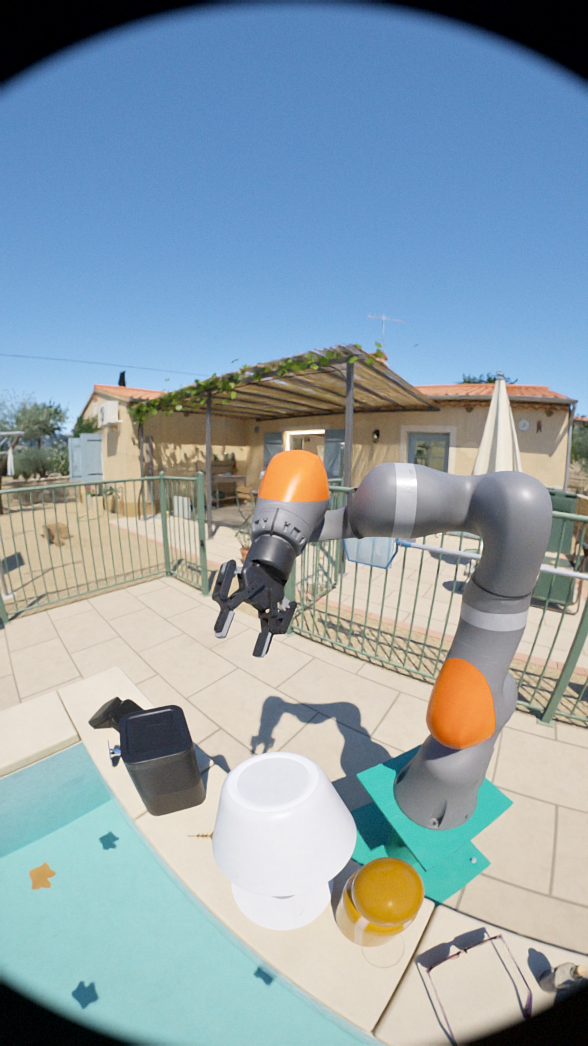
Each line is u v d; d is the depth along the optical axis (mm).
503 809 539
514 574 431
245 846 242
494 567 451
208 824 484
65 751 628
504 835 699
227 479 8425
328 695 1598
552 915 374
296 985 199
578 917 333
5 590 2371
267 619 458
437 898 534
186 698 1513
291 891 214
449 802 528
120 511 7160
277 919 294
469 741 466
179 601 2706
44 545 4246
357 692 1619
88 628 2084
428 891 563
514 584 438
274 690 1633
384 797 642
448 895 536
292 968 219
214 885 354
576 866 490
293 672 1804
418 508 470
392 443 6637
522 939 199
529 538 399
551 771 910
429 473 487
